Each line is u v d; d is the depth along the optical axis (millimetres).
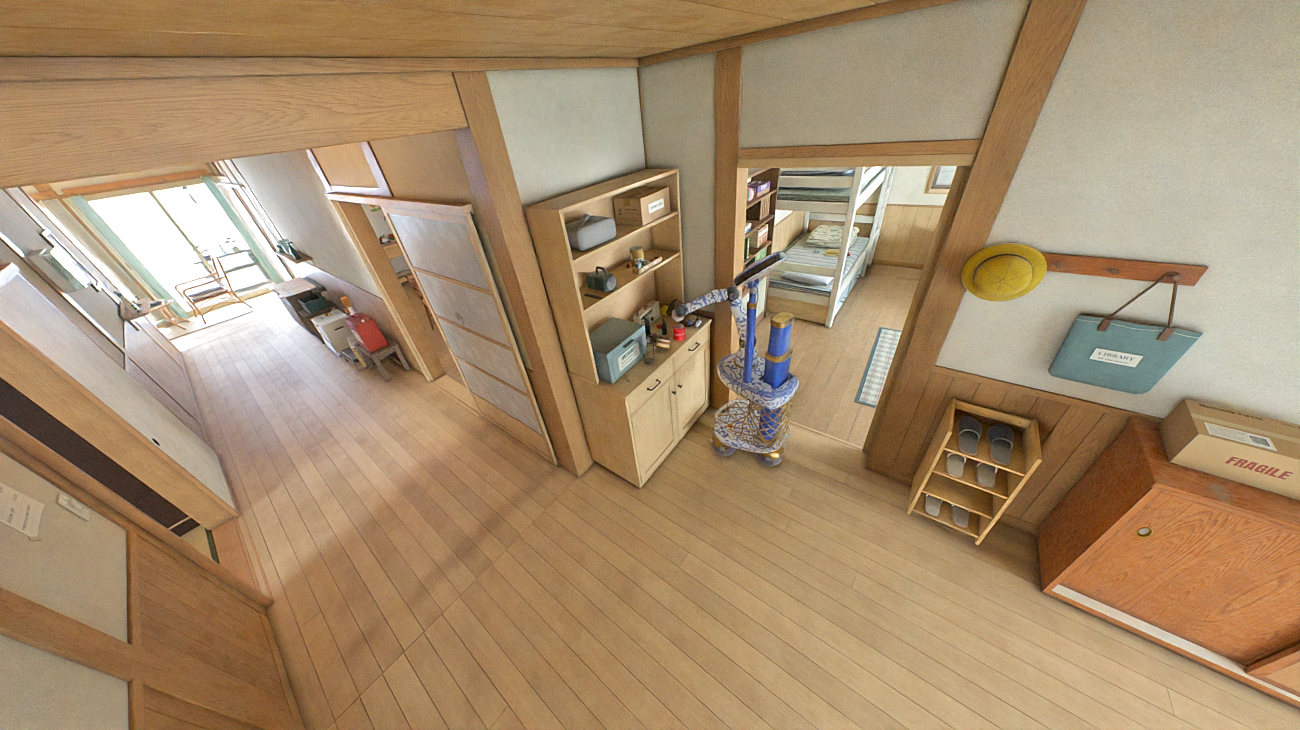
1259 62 1064
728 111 1976
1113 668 1620
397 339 4167
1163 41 1137
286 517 2772
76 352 2366
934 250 1856
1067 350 1585
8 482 1299
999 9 1292
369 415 3692
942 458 2016
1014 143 1416
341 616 2148
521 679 1814
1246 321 1300
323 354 4887
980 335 1796
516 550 2362
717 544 2255
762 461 2626
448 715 1732
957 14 1354
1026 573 1952
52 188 5269
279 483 3065
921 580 1978
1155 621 1629
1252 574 1356
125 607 1356
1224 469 1319
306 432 3579
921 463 2261
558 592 2127
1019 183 1468
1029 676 1628
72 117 850
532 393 2489
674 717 1643
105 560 1431
